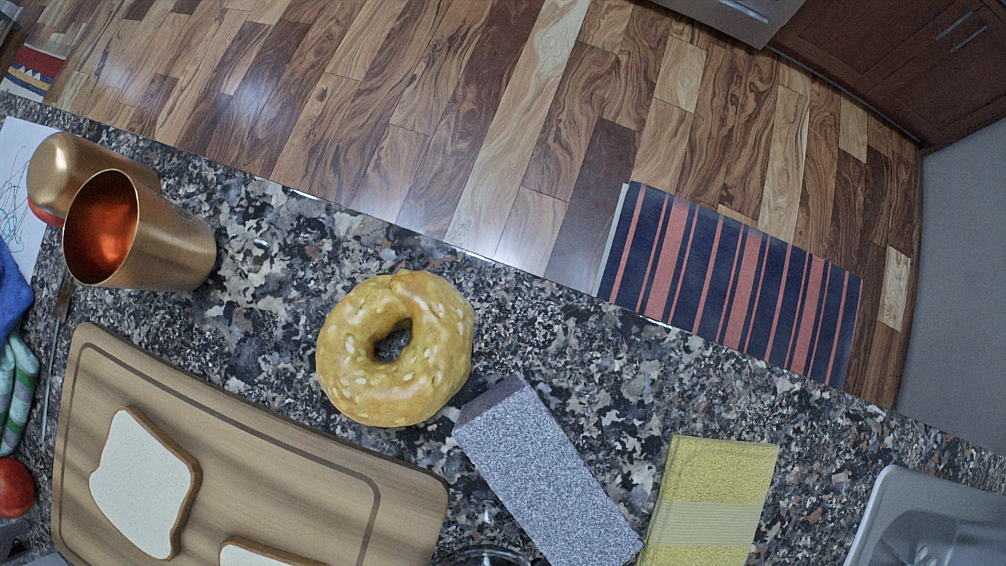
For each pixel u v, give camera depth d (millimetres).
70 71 1362
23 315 325
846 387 1225
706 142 1325
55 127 353
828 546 307
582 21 1379
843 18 1033
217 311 330
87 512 286
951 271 1110
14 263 322
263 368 324
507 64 1350
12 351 302
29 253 333
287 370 325
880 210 1310
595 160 1309
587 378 327
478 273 336
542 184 1297
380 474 300
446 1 1384
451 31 1366
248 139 1310
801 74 1376
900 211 1313
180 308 329
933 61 940
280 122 1318
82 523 284
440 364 289
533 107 1330
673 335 332
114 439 285
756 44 1310
